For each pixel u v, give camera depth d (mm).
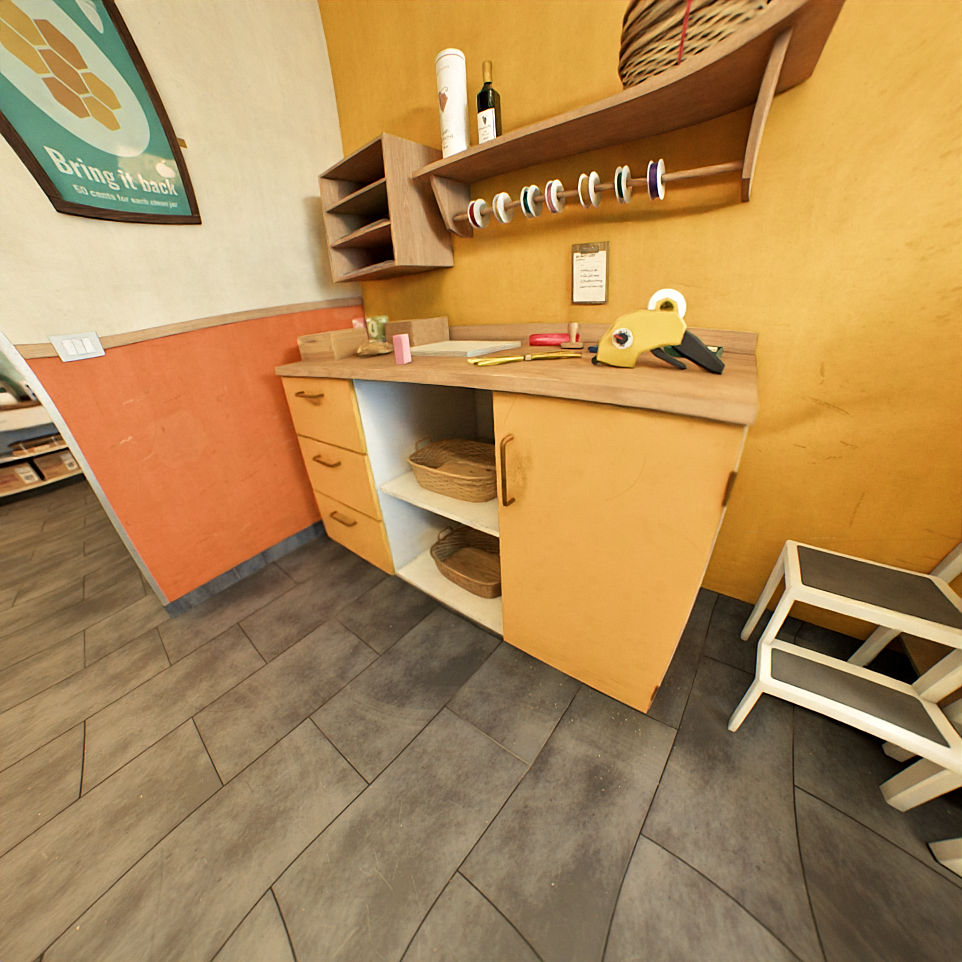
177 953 540
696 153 709
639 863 601
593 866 608
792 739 761
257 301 1318
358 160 1055
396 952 518
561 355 800
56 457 2852
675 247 842
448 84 853
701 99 596
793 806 644
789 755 731
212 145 1006
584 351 907
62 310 853
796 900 538
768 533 991
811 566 768
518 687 1032
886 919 528
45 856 665
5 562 1773
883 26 527
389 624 1291
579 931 526
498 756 852
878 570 719
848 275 640
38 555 1820
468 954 512
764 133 627
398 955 516
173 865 629
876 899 542
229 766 817
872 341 658
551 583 843
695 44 530
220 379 1295
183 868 624
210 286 1160
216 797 743
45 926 591
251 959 524
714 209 743
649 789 730
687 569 604
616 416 577
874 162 565
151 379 1094
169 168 938
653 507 601
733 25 507
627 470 605
